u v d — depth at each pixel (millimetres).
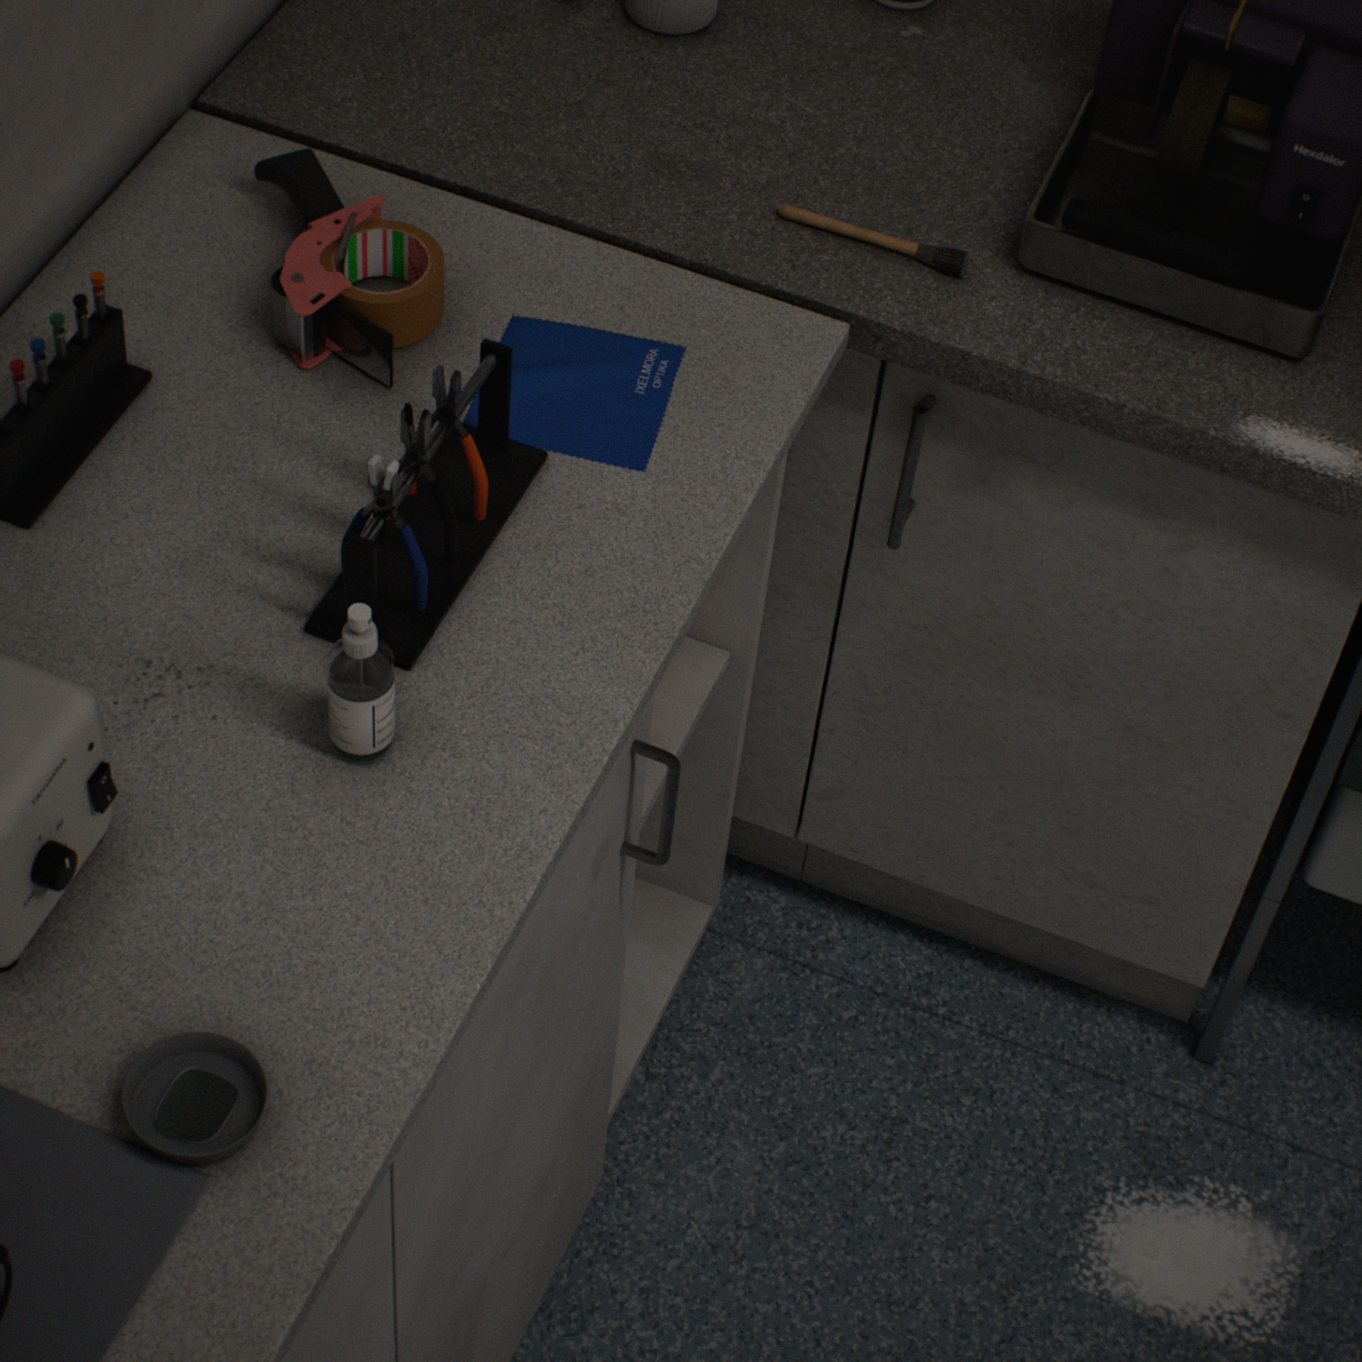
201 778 1779
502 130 2284
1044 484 2268
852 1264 2578
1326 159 2125
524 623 1901
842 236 2228
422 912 1723
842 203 2258
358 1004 1669
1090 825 2551
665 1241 2577
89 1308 1503
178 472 1971
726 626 2419
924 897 2835
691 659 2428
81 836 1678
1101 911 2634
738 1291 2547
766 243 2213
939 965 2834
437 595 1901
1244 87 2249
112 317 1978
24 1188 1552
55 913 1693
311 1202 1570
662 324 2132
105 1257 1527
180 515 1941
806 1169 2648
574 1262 2551
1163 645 2346
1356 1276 2615
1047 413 2158
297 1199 1570
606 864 2023
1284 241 2260
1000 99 2382
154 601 1882
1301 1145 2717
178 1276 1527
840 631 2495
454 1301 2032
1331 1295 2598
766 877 2892
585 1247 2564
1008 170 2312
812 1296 2550
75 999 1650
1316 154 2126
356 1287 1703
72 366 1938
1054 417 2158
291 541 1934
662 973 2665
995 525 2324
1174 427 2116
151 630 1864
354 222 2083
